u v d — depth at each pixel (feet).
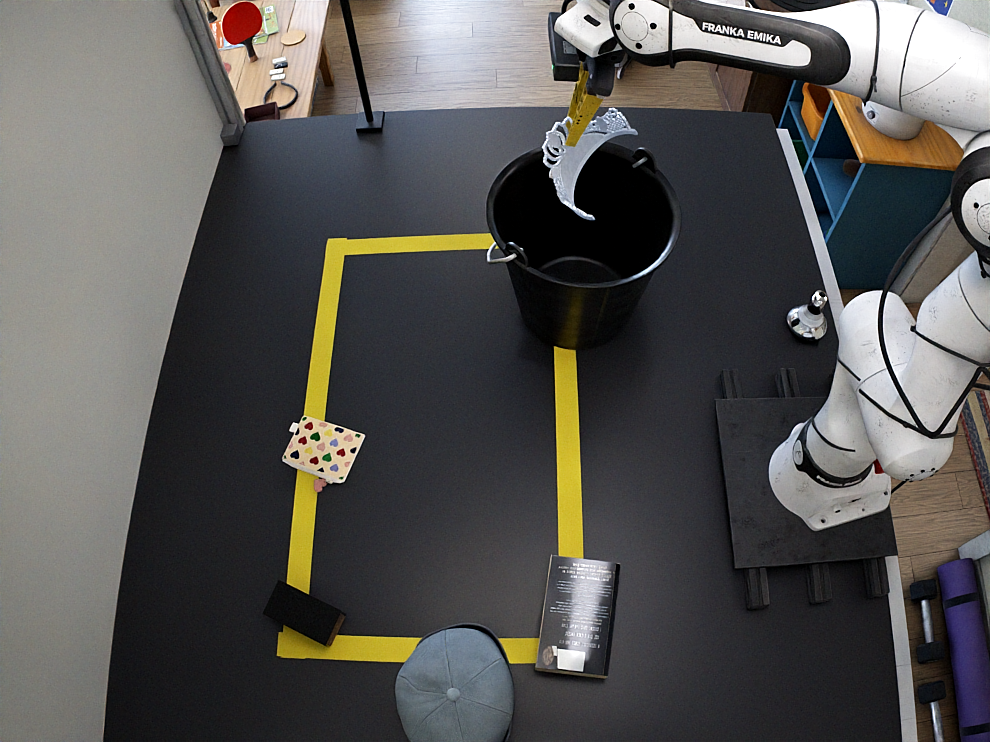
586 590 3.444
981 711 5.109
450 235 4.680
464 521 3.788
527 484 3.874
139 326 4.009
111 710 3.309
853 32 1.864
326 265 4.604
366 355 4.279
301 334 4.365
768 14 1.961
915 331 2.402
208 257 4.686
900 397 2.481
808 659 3.356
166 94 4.184
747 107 7.912
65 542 3.151
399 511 3.824
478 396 4.129
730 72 8.252
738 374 4.031
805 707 3.240
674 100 9.143
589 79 2.892
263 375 4.239
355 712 3.332
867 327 2.716
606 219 4.227
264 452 4.005
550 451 3.958
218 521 3.817
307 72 7.548
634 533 3.725
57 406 3.150
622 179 3.945
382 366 4.240
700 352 4.217
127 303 3.860
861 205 6.376
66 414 3.229
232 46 7.886
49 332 3.083
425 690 3.050
